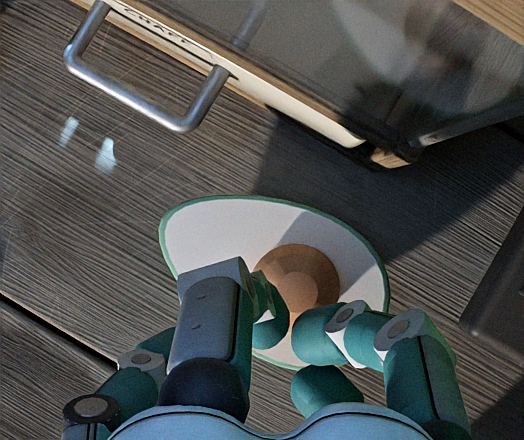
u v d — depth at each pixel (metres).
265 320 0.234
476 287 0.360
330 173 0.356
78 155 0.353
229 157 0.355
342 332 0.230
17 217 0.353
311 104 0.273
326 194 0.357
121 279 0.355
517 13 0.104
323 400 0.251
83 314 0.355
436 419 0.162
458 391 0.179
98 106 0.352
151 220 0.355
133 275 0.355
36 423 0.356
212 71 0.309
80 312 0.355
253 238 0.326
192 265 0.326
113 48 0.351
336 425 0.139
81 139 0.352
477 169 0.358
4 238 0.353
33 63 0.351
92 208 0.354
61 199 0.353
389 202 0.357
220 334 0.166
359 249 0.327
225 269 0.197
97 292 0.355
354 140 0.304
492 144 0.358
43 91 0.351
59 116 0.352
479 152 0.358
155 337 0.258
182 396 0.148
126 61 0.352
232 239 0.326
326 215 0.327
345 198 0.357
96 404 0.217
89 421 0.209
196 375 0.150
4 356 0.355
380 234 0.358
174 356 0.162
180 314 0.182
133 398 0.228
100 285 0.355
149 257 0.355
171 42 0.317
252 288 0.203
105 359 0.362
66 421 0.210
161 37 0.318
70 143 0.352
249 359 0.168
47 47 0.350
